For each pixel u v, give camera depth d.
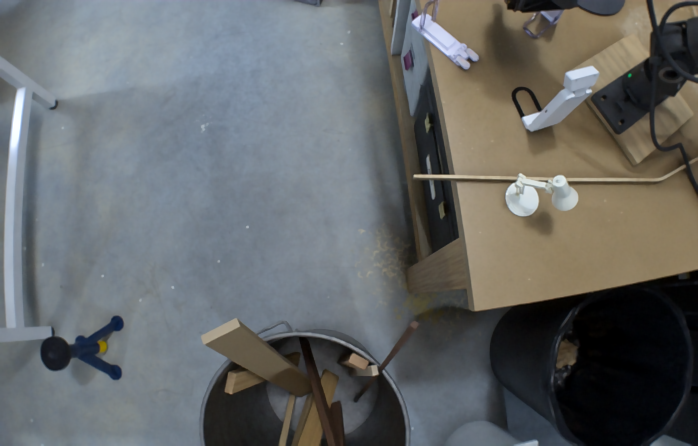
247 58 1.610
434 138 1.109
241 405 1.087
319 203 1.490
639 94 0.549
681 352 0.868
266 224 1.476
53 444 1.306
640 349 1.029
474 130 0.586
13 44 1.667
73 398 1.346
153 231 1.473
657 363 0.936
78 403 1.343
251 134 1.544
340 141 1.535
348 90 1.576
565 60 0.611
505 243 0.554
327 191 1.498
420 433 1.330
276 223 1.477
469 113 0.591
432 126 1.116
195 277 1.440
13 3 1.726
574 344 1.364
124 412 1.340
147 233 1.472
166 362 1.380
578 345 1.356
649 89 0.526
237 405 1.055
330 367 1.367
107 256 1.455
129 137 1.549
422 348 1.389
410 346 1.391
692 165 0.576
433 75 0.619
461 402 1.350
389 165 1.516
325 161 1.520
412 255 1.452
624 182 0.567
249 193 1.499
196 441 1.324
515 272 0.546
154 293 1.429
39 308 1.414
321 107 1.563
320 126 1.547
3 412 1.324
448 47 0.602
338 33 1.629
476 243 0.554
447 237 1.100
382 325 1.406
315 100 1.569
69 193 1.506
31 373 1.361
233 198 1.496
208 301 1.423
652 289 0.875
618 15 0.633
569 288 0.541
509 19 0.626
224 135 1.544
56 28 1.674
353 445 1.195
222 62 1.608
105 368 1.312
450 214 1.043
